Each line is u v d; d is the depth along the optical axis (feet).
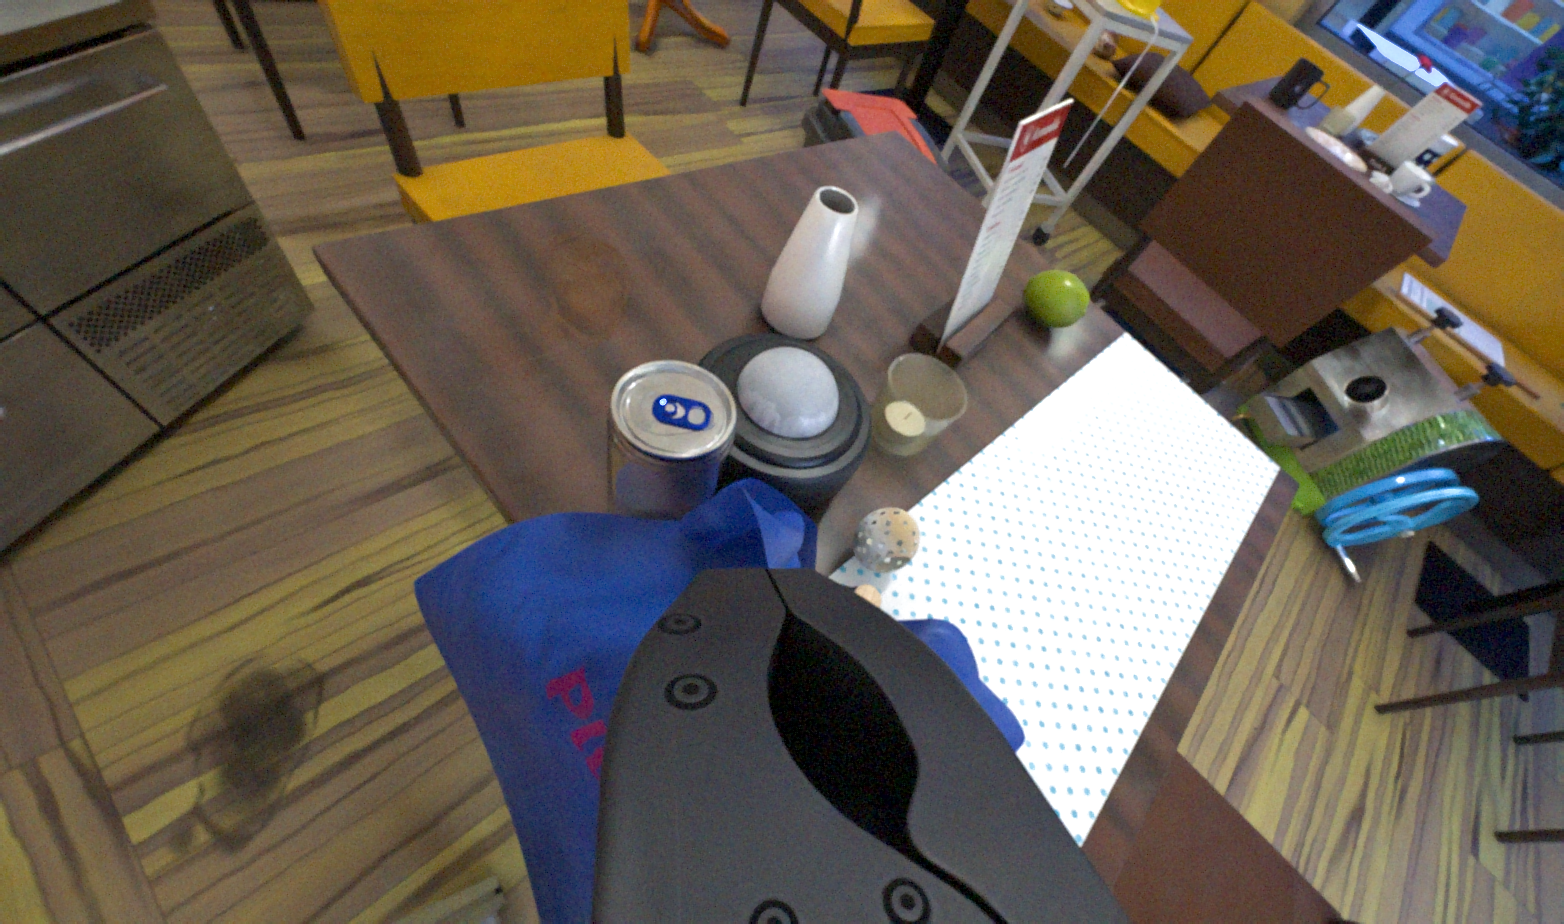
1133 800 1.300
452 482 3.583
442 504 3.496
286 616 2.965
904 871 0.231
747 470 1.204
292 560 3.101
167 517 3.024
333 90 4.997
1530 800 5.124
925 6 8.518
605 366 1.458
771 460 1.214
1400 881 4.260
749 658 0.333
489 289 1.468
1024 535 1.596
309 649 2.925
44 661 2.599
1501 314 6.864
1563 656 4.255
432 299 1.399
